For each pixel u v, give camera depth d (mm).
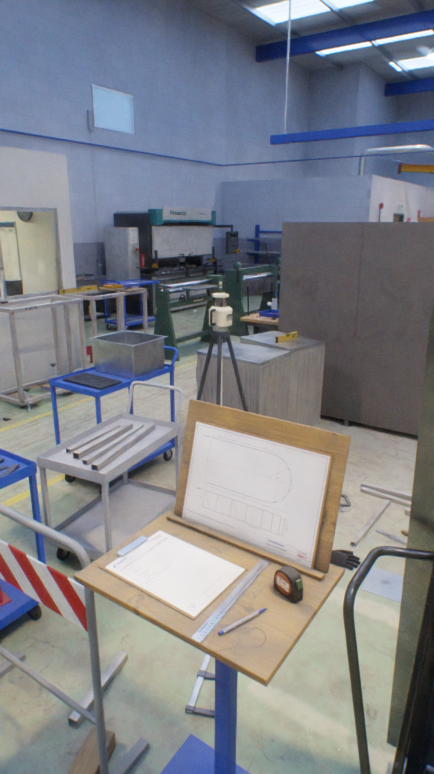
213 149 13391
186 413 5226
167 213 10238
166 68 11496
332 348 4794
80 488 3745
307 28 13235
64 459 2784
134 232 10159
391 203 13219
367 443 4524
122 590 1263
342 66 16226
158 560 1370
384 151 13811
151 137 11482
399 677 1600
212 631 1137
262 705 2063
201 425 1525
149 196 11751
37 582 1653
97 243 10728
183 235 10906
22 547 3063
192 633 1131
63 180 6121
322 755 1870
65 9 9191
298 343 4227
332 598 2653
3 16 8302
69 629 2446
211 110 13049
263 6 11899
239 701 2080
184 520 1539
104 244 10427
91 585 1283
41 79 9042
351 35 12746
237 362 3764
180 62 11830
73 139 9802
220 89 13202
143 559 1374
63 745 1903
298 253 4753
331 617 2525
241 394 3578
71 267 6439
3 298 5368
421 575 1420
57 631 2434
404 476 3935
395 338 4443
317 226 4588
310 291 4778
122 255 10224
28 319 6054
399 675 1597
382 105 18099
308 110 17197
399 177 20074
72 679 2178
